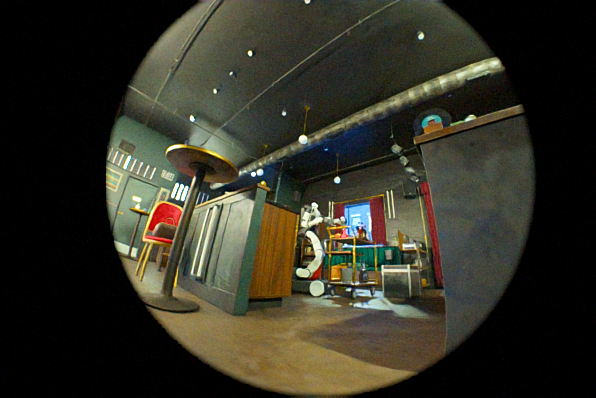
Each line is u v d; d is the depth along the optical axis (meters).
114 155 4.007
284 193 6.943
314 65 3.242
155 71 3.265
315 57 3.104
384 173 5.827
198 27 2.585
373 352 0.715
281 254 1.687
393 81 3.408
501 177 0.564
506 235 0.497
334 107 4.102
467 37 2.437
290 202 7.087
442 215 0.646
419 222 4.661
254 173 6.887
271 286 1.522
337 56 3.064
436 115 0.850
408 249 3.560
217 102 4.103
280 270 1.636
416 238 4.559
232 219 1.603
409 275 2.560
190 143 5.625
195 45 2.875
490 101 3.469
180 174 7.141
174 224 1.974
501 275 0.464
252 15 2.492
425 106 3.858
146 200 4.632
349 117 4.053
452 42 2.587
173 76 3.431
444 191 0.672
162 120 4.659
